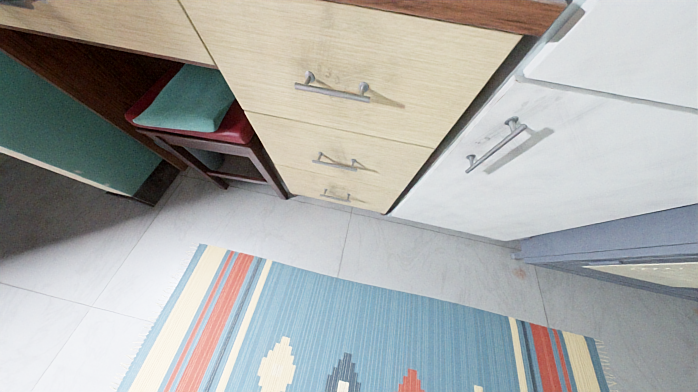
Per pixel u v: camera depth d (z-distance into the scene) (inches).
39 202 31.17
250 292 27.03
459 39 8.38
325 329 25.59
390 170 18.97
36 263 27.24
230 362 23.53
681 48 7.19
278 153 20.64
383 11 8.07
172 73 21.45
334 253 30.25
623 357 26.25
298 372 23.48
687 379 25.56
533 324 27.37
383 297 27.72
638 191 14.35
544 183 15.80
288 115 14.99
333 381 23.29
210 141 19.68
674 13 6.49
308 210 33.26
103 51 21.88
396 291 28.27
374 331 25.81
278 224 31.83
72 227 29.72
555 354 25.83
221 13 9.46
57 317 24.64
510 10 6.88
